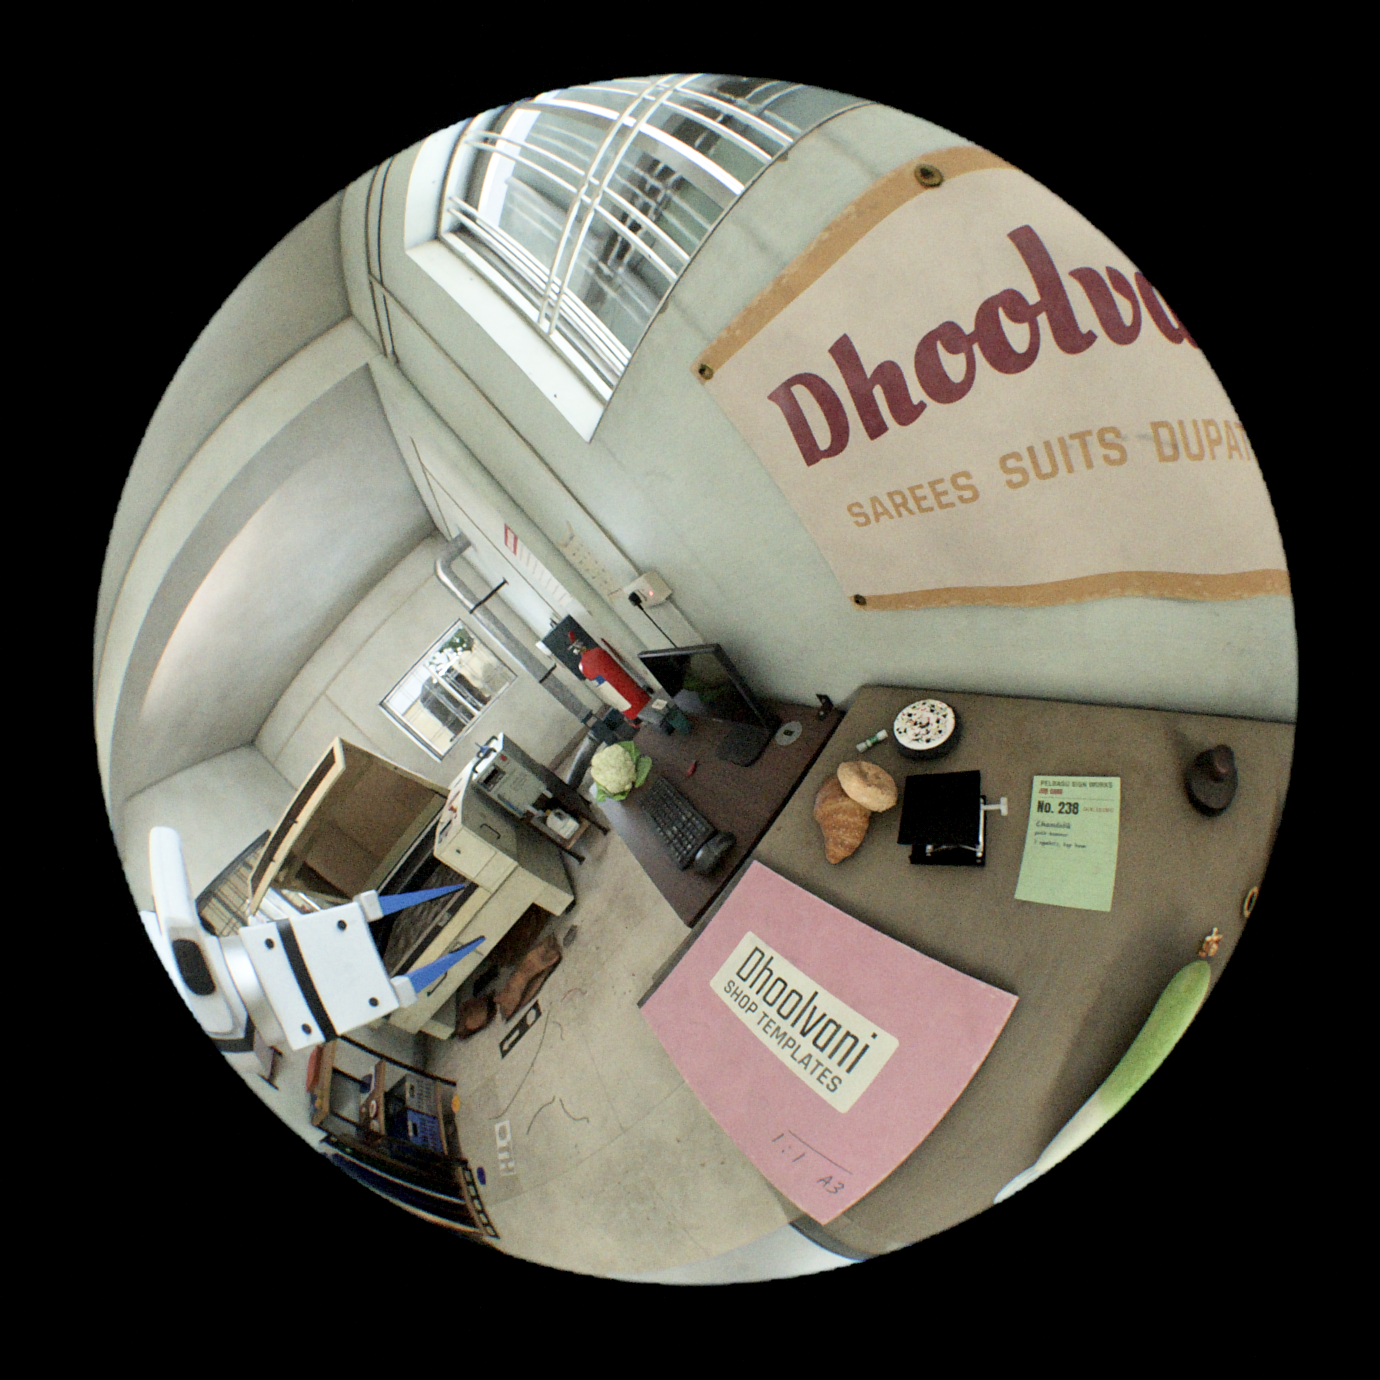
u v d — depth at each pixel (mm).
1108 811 236
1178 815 165
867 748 551
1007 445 233
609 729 3147
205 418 382
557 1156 726
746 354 332
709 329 333
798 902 418
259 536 1200
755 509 539
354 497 1827
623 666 1694
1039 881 254
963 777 346
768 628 783
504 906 1795
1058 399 170
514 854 1823
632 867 2022
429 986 1521
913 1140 135
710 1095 270
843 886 412
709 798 893
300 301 415
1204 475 86
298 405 706
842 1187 122
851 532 443
